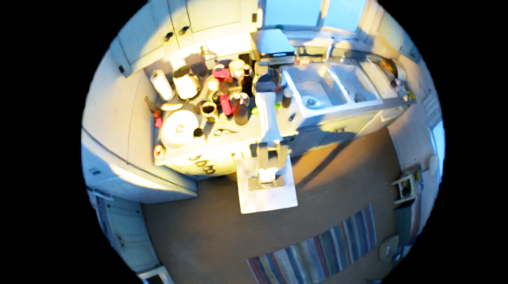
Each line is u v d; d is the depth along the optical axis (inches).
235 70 39.03
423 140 48.27
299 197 67.27
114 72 16.86
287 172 37.62
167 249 54.19
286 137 46.06
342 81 54.94
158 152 34.90
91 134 10.96
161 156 33.70
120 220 35.90
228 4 17.43
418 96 45.30
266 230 61.89
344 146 76.18
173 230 58.72
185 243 57.01
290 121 38.74
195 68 41.41
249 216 63.88
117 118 20.31
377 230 59.58
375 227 60.43
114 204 36.11
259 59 30.88
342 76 54.12
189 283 47.27
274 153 22.24
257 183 36.16
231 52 41.43
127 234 35.99
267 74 23.90
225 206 64.94
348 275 50.25
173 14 14.71
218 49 38.88
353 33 43.34
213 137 36.76
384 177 70.49
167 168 42.52
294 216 64.29
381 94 44.65
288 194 35.84
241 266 54.95
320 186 69.07
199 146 35.89
